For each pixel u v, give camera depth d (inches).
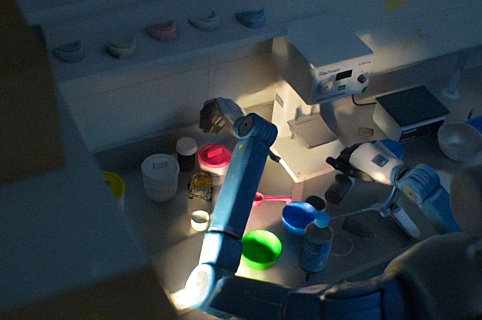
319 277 75.02
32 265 26.04
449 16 96.15
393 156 75.49
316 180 85.54
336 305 48.52
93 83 73.86
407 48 96.32
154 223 78.20
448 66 102.83
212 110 79.82
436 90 101.21
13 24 27.70
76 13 67.11
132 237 27.51
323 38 77.64
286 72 79.32
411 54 97.67
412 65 98.33
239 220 67.48
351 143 91.03
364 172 75.21
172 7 69.96
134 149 82.46
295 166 85.70
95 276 25.99
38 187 28.89
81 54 62.14
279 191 83.61
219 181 82.91
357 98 97.13
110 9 68.75
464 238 50.20
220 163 80.77
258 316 55.99
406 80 99.98
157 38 65.44
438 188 70.97
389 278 50.49
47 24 65.94
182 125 84.52
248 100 87.60
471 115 97.81
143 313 18.68
